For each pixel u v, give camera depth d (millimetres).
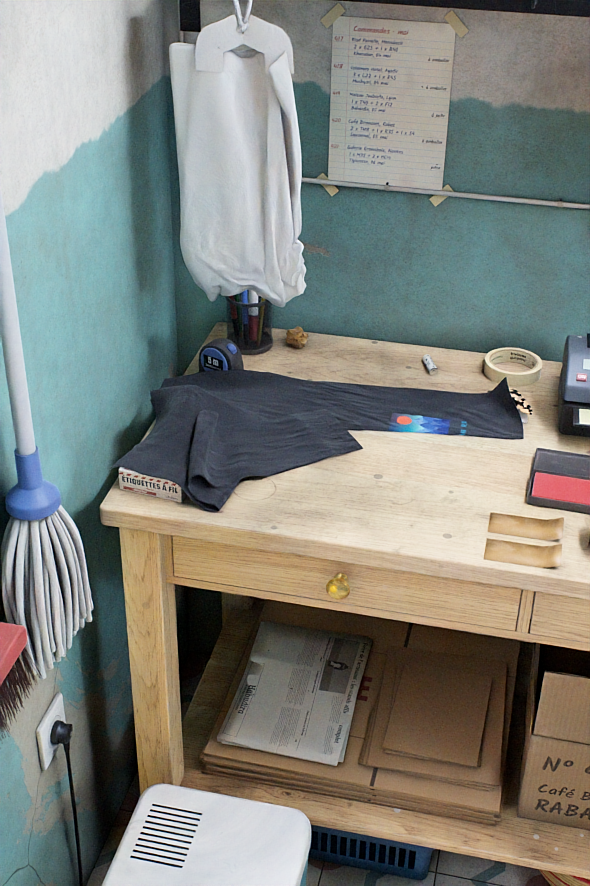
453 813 1945
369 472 1736
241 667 2187
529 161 1871
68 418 1715
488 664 2187
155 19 1849
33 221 1507
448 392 1933
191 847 1757
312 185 1974
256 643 2230
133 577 1732
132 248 1886
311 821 1956
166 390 1827
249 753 2011
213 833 1779
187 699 2479
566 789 1898
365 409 1883
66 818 1944
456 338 2061
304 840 1775
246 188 1736
